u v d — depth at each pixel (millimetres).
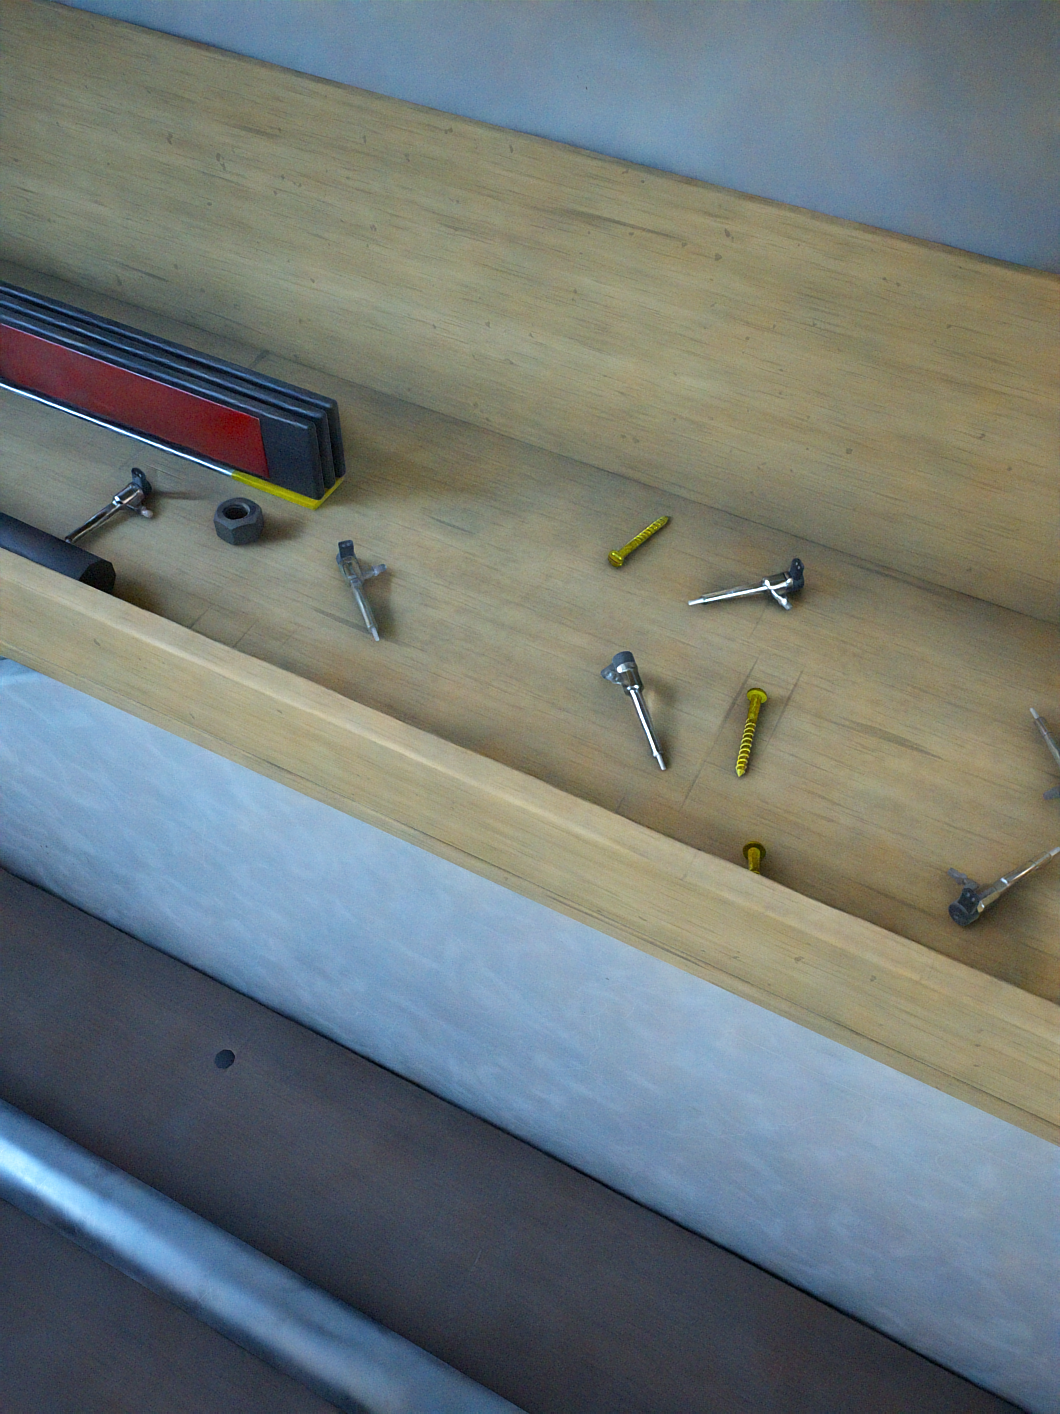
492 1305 618
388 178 495
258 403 504
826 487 500
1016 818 434
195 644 418
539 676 471
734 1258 635
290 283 562
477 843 409
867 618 495
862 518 502
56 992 720
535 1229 641
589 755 447
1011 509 467
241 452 524
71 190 587
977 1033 348
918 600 502
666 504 537
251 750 440
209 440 529
